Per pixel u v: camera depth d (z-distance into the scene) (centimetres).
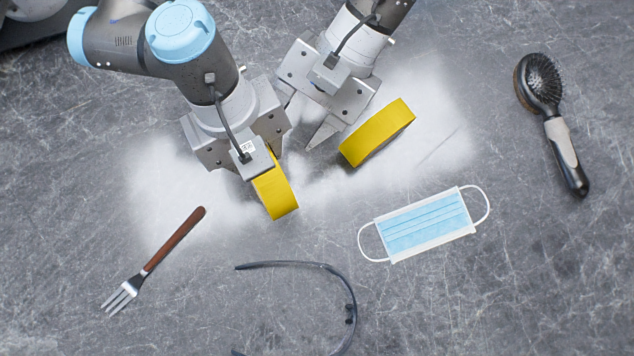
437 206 110.6
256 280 108.9
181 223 110.2
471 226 110.0
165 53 70.1
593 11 115.5
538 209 110.6
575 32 115.0
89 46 75.6
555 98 109.2
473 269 109.2
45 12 108.5
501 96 113.3
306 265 109.3
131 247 109.7
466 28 115.0
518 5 115.6
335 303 108.4
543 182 111.3
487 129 112.5
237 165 78.2
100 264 109.3
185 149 112.0
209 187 111.1
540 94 108.9
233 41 114.6
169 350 107.3
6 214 110.4
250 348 107.4
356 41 83.0
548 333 107.8
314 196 110.9
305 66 86.0
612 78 113.8
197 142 82.2
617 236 110.0
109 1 75.5
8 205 110.6
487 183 111.2
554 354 107.3
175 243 108.6
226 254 109.5
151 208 110.6
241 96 78.6
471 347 107.5
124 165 111.6
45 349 107.3
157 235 109.9
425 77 113.8
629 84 113.7
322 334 107.7
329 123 88.7
